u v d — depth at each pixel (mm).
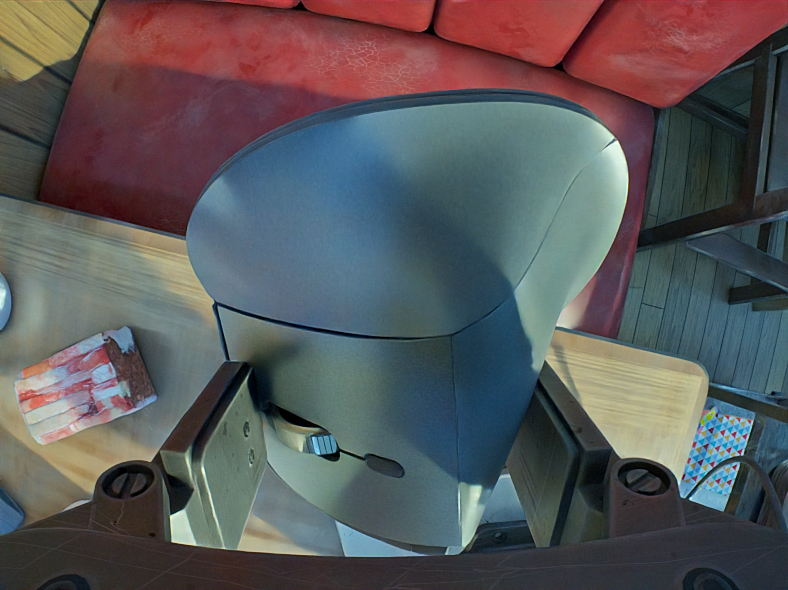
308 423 100
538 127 72
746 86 960
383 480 90
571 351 426
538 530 85
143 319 415
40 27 614
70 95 707
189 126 704
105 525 54
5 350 411
